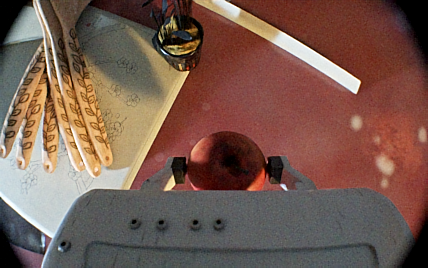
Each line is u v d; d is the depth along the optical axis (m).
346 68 0.272
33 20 0.272
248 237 0.096
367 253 0.084
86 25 0.270
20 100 0.210
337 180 0.255
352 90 0.267
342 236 0.092
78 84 0.225
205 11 0.277
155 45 0.171
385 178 0.256
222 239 0.096
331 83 0.269
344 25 0.280
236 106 0.263
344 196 0.112
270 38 0.271
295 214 0.105
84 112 0.226
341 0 0.285
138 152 0.253
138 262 0.090
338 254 0.086
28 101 0.217
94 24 0.270
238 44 0.272
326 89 0.268
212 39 0.272
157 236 0.099
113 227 0.103
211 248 0.093
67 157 0.250
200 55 0.251
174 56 0.213
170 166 0.159
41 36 0.268
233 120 0.260
